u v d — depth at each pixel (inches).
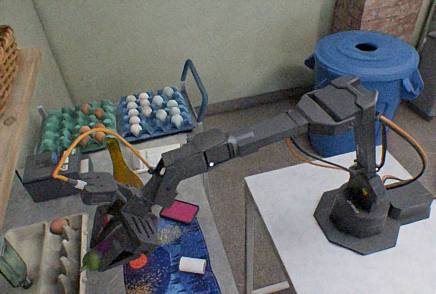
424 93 103.76
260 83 111.42
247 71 107.27
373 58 77.28
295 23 101.47
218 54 100.96
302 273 32.12
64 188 41.56
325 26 104.83
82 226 36.47
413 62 77.31
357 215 32.79
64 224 37.29
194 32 94.84
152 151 47.86
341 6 98.38
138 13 87.74
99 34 88.35
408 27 96.72
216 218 82.34
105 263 21.99
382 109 81.34
